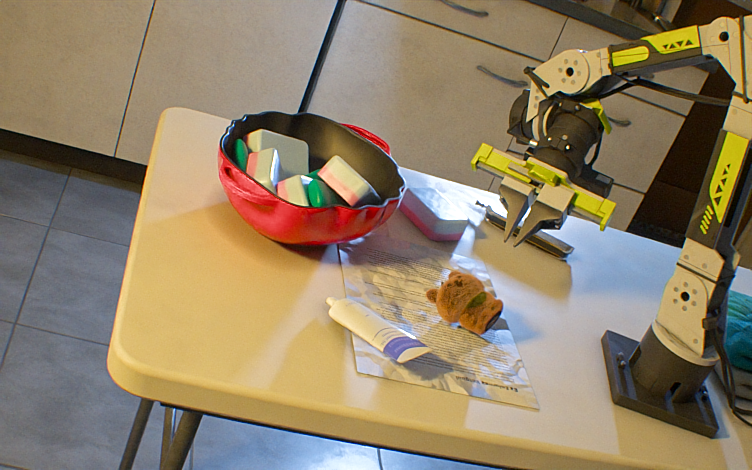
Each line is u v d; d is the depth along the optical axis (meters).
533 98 1.127
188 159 1.152
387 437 0.864
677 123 2.633
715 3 3.150
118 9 2.195
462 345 1.008
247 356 0.855
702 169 3.550
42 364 1.786
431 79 2.470
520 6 2.383
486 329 1.014
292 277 1.003
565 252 1.288
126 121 2.362
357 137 1.190
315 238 1.011
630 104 2.581
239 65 2.319
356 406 0.851
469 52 2.440
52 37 2.209
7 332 1.823
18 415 1.642
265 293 0.957
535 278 1.219
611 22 2.405
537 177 1.082
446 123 2.548
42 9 2.166
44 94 2.288
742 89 0.929
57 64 2.250
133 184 2.532
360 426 0.852
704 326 0.988
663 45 0.991
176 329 0.850
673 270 1.428
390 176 1.153
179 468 0.991
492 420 0.908
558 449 0.908
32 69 2.247
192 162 1.149
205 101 2.361
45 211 2.254
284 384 0.840
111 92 2.312
